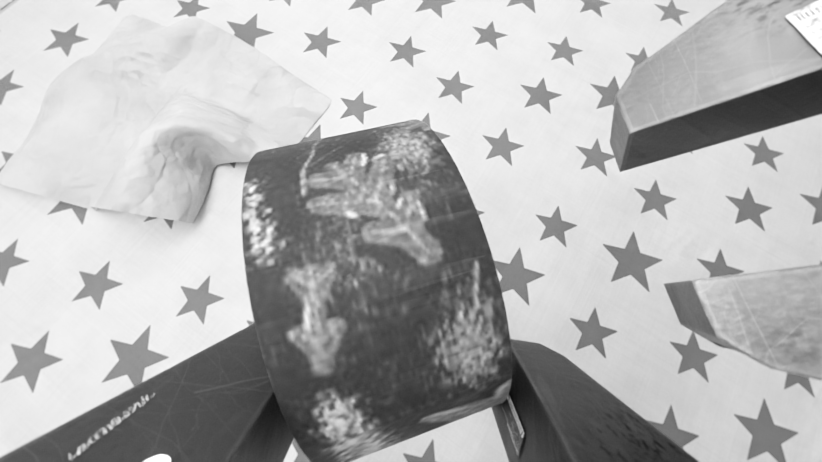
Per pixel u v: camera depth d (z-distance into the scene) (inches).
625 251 11.25
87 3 13.59
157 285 10.43
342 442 2.44
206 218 11.11
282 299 2.15
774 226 11.70
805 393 10.12
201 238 10.91
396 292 2.26
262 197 2.47
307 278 2.20
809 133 12.89
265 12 13.75
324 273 2.22
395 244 2.32
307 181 2.57
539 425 2.43
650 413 9.82
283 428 2.52
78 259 10.58
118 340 9.93
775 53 2.09
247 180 2.63
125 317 10.12
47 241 10.72
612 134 3.12
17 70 12.55
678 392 10.01
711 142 2.83
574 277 10.93
